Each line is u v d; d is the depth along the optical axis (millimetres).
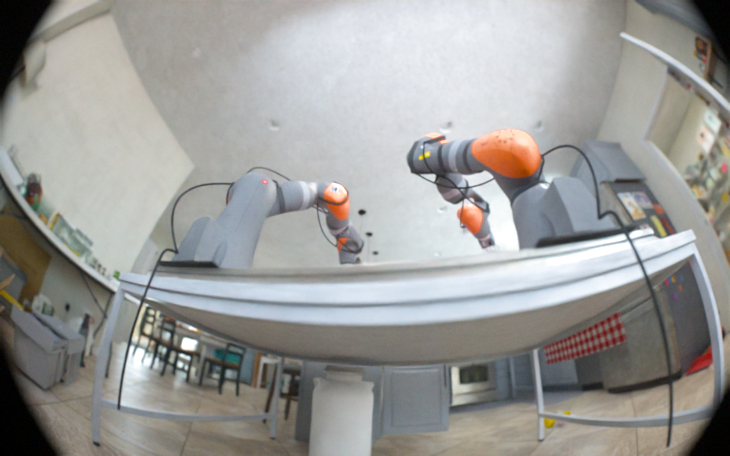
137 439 309
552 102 1736
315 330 530
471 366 3152
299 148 2446
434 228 3544
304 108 2054
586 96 1556
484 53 1512
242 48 1494
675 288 614
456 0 1176
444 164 812
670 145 1469
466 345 742
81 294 875
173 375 1980
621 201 1173
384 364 1311
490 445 937
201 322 782
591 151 1581
